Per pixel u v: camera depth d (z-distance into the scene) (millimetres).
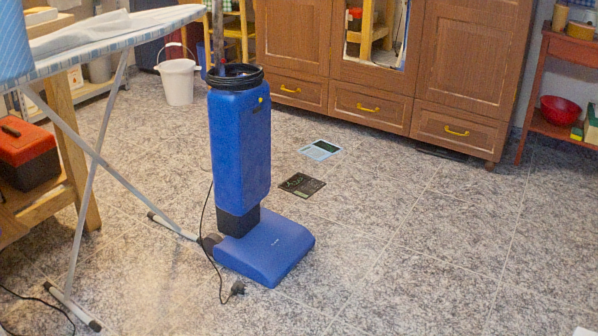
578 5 2052
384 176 2169
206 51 2975
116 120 2693
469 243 1727
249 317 1398
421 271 1592
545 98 2296
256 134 1431
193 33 3323
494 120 2047
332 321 1390
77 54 995
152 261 1610
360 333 1346
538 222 1841
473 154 2184
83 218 1362
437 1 1951
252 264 1512
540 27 2230
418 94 2213
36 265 1541
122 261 1600
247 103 1339
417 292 1500
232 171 1425
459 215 1894
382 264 1627
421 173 2199
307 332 1350
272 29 2517
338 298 1479
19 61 737
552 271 1562
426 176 2175
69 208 1875
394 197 2012
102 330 1309
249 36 2788
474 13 1881
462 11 1908
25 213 1456
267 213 1752
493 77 1963
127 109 2843
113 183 2066
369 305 1450
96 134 2521
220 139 1387
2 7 673
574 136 2047
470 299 1461
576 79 2231
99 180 2085
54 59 959
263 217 1729
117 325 1333
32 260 1563
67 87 1459
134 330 1322
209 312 1410
